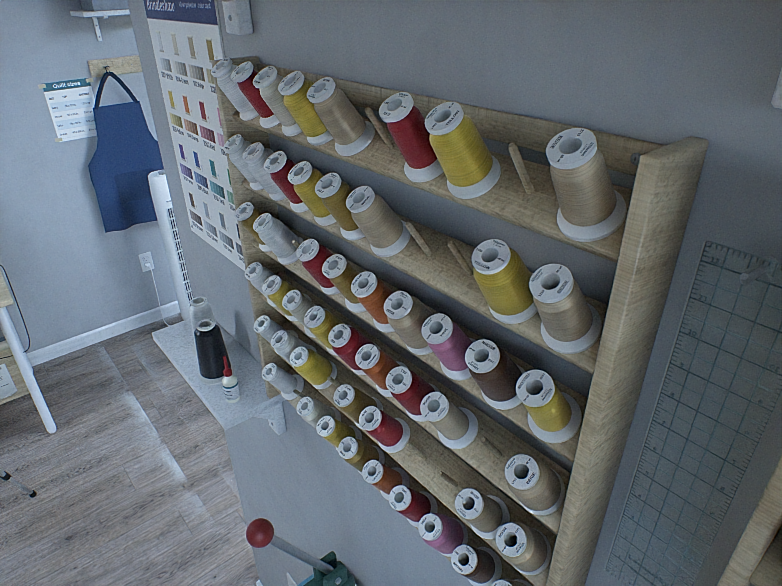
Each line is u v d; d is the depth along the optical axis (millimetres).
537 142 389
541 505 444
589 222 326
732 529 375
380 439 618
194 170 964
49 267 2880
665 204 297
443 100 447
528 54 376
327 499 1010
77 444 2489
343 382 729
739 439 350
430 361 513
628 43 322
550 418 397
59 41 2534
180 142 972
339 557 1072
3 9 2357
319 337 639
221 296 1095
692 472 385
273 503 1328
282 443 1108
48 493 2250
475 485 574
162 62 912
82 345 3141
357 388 713
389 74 493
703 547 399
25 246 2768
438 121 375
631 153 338
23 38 2442
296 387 849
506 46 388
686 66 301
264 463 1267
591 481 401
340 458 892
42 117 2606
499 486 492
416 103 471
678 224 320
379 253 513
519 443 504
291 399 849
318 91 475
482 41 402
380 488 660
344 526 988
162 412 2668
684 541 411
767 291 308
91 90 2694
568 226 341
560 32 352
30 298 2876
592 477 399
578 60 349
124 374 2930
